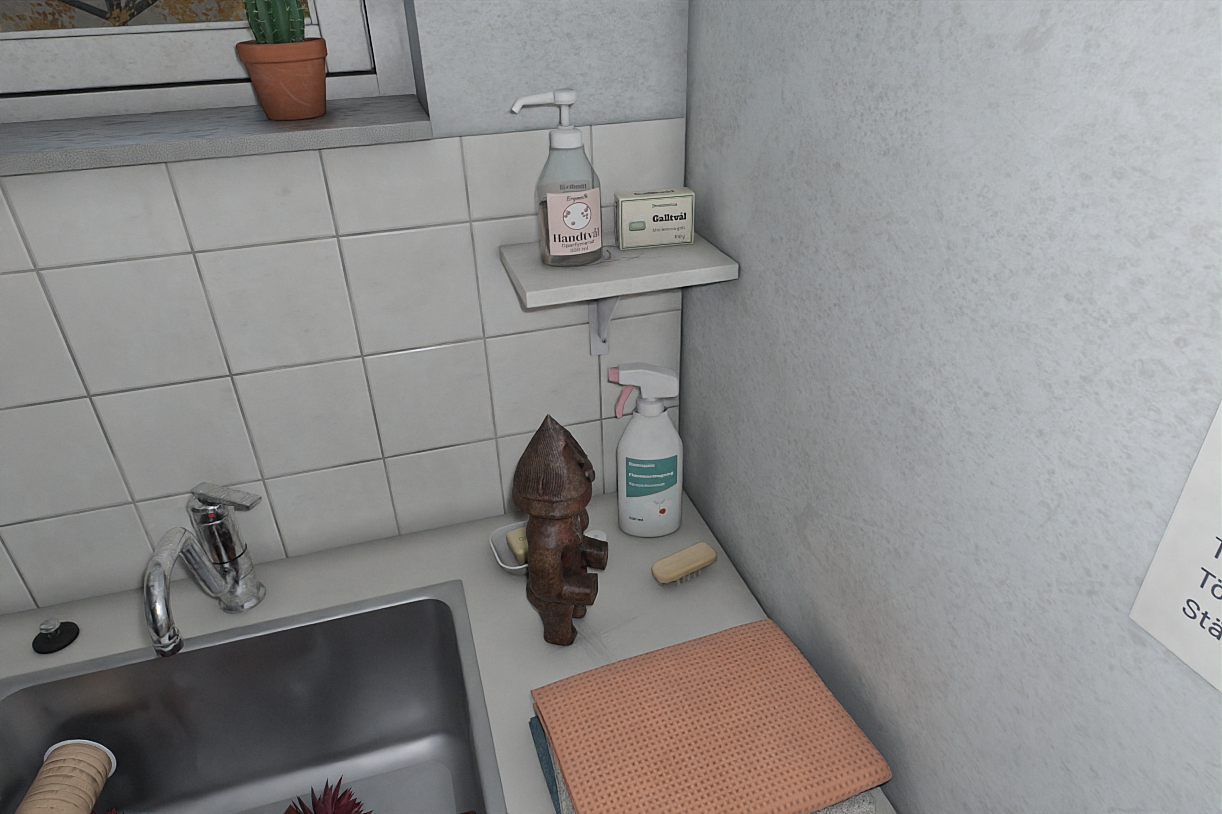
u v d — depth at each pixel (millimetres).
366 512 1042
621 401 965
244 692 956
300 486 995
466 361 978
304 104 820
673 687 742
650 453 984
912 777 677
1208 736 397
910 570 627
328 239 859
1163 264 378
